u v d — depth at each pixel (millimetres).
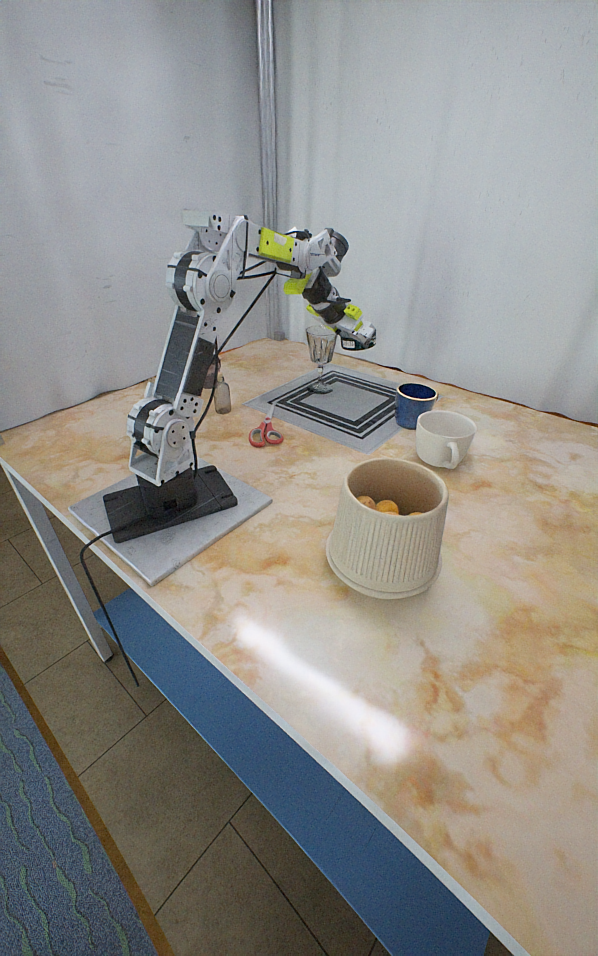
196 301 596
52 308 952
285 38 1055
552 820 387
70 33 806
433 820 385
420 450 838
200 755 1242
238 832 1098
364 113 1009
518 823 384
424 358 1201
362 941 951
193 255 578
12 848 1083
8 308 893
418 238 1065
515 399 1082
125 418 1020
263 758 1033
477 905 348
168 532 680
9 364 930
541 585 603
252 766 1019
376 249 1141
